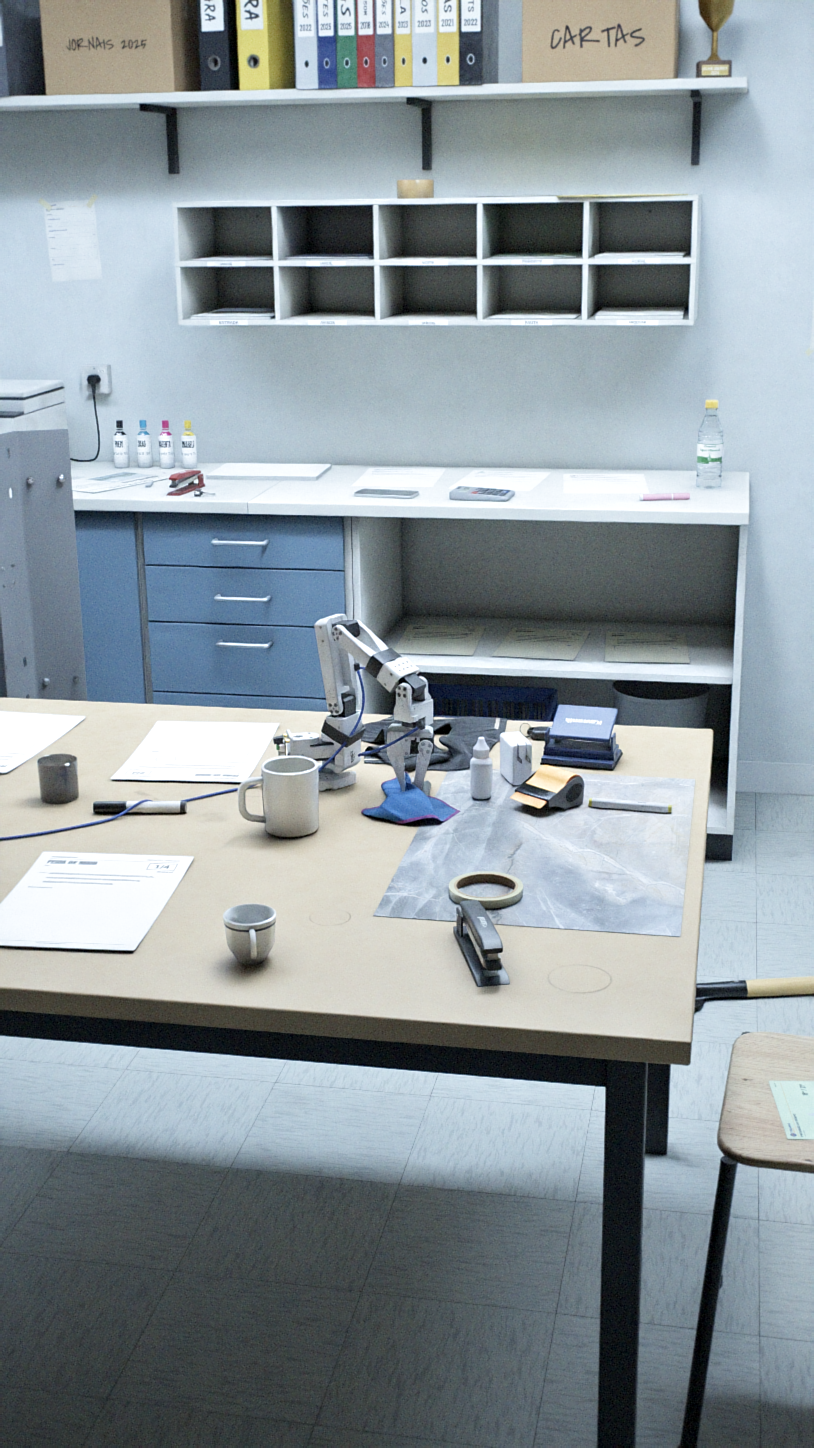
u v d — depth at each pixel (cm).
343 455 469.7
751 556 456.1
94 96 426.4
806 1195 284.9
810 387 440.4
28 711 296.4
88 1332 253.2
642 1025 182.1
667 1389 239.5
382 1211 282.1
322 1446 229.5
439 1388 240.3
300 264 423.7
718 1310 256.1
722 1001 353.1
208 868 226.2
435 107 438.1
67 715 292.0
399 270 445.0
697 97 403.1
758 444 447.2
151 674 435.0
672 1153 297.8
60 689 377.5
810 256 431.1
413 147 442.1
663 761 265.8
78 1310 258.2
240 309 445.7
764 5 416.2
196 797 251.6
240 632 426.9
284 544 417.8
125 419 478.9
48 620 372.5
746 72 421.4
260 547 419.3
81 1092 320.9
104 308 470.7
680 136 428.7
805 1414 234.3
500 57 431.5
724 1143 216.2
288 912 211.9
